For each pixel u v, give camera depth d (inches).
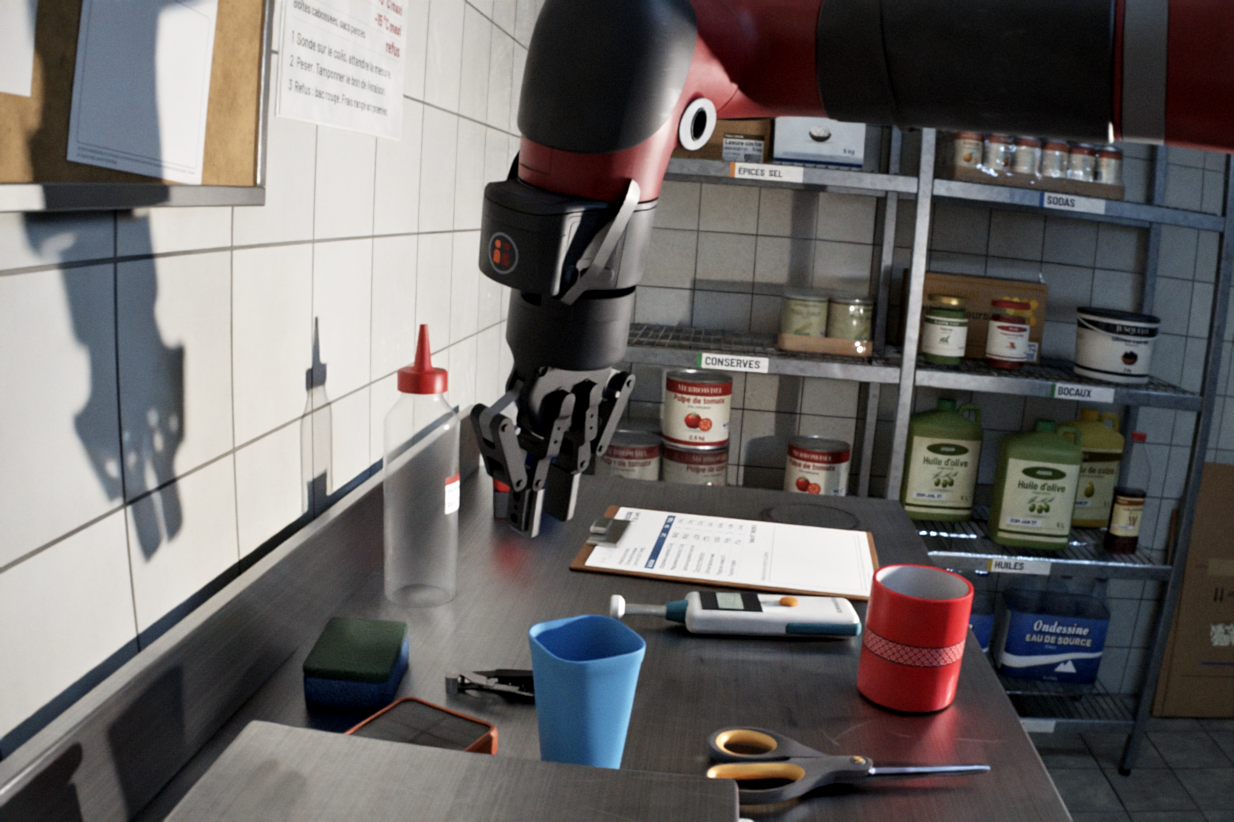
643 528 44.61
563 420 24.12
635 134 20.29
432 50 43.08
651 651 32.38
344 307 36.05
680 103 21.03
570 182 20.83
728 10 23.18
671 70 20.02
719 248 98.54
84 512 20.66
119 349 21.67
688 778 18.70
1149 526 99.48
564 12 19.62
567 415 24.02
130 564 22.74
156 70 21.02
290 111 29.33
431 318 47.43
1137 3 18.90
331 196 33.70
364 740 19.20
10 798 15.99
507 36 56.87
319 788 17.33
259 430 29.76
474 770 18.50
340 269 35.29
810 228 97.13
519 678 28.87
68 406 19.80
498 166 58.12
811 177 78.21
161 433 23.93
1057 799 23.84
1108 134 20.21
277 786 17.22
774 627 33.68
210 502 26.85
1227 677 96.27
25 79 16.43
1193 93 18.33
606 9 19.28
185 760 23.15
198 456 25.98
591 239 21.25
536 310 22.43
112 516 21.85
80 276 19.80
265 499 30.54
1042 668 90.61
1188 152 90.80
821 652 32.89
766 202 97.07
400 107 39.52
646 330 99.23
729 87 23.36
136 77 20.24
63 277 19.17
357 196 36.18
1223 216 75.10
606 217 21.19
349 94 33.93
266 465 30.45
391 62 37.77
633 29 19.35
